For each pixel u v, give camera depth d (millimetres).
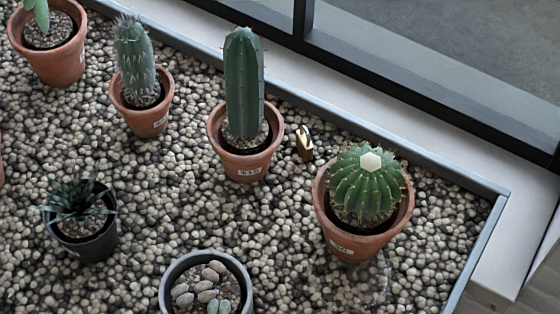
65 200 824
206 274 829
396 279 883
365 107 1278
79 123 984
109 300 859
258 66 772
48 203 845
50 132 976
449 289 878
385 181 769
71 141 969
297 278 880
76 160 955
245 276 834
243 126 852
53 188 933
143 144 970
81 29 948
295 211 926
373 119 1266
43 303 854
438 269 891
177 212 920
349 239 799
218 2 1342
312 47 1301
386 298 870
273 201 932
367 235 838
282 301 865
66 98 1005
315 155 969
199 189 938
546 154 1196
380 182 768
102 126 983
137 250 893
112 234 858
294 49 1330
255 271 883
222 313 806
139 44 843
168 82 939
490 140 1242
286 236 908
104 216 846
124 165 953
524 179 1213
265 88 1013
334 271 886
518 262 1136
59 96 1006
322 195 845
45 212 838
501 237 1158
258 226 914
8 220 908
